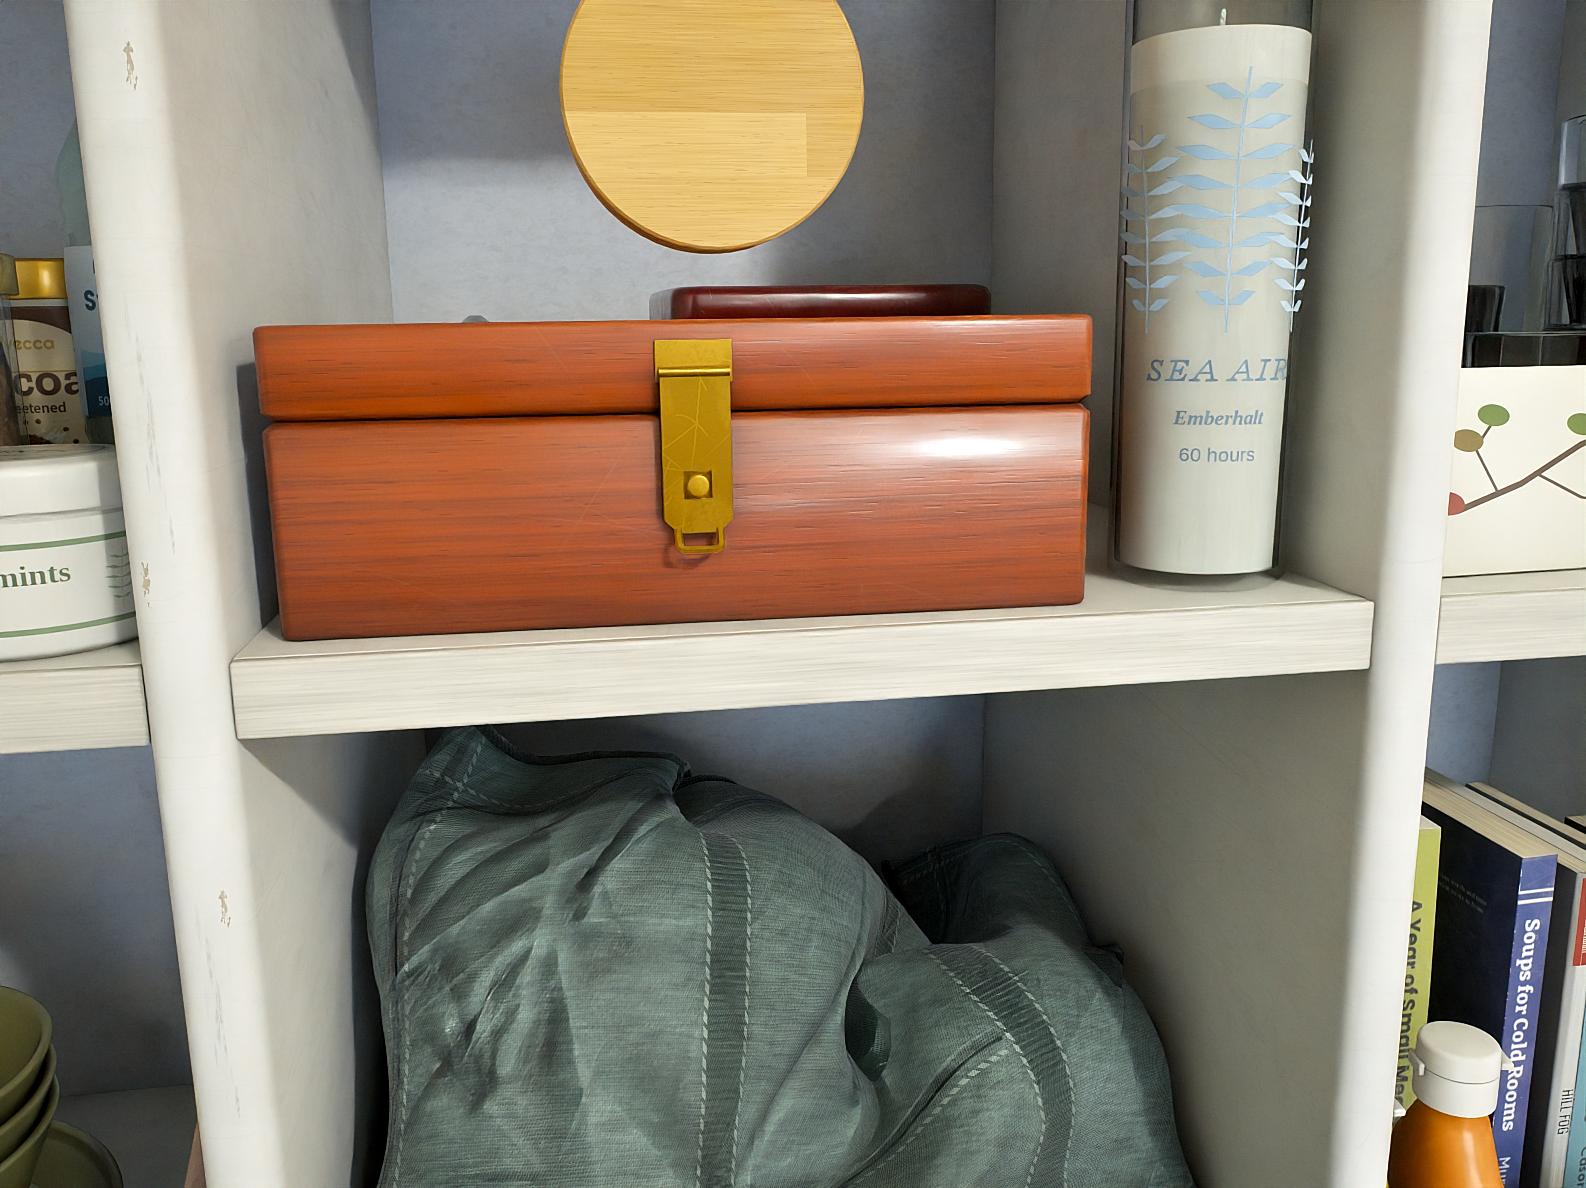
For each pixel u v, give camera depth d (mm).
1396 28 379
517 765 532
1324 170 419
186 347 329
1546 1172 580
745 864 491
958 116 735
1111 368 593
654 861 464
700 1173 446
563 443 369
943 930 694
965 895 658
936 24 723
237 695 350
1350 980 428
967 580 395
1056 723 686
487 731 520
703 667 371
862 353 376
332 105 549
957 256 751
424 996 449
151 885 745
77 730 345
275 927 386
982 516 392
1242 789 492
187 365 330
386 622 372
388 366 358
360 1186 496
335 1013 466
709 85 398
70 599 355
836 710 794
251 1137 371
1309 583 431
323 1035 444
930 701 803
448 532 369
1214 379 403
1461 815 585
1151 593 419
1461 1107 487
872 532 388
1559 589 417
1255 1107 493
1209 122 388
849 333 375
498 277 711
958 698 806
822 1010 494
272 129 433
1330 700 431
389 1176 437
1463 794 663
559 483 371
